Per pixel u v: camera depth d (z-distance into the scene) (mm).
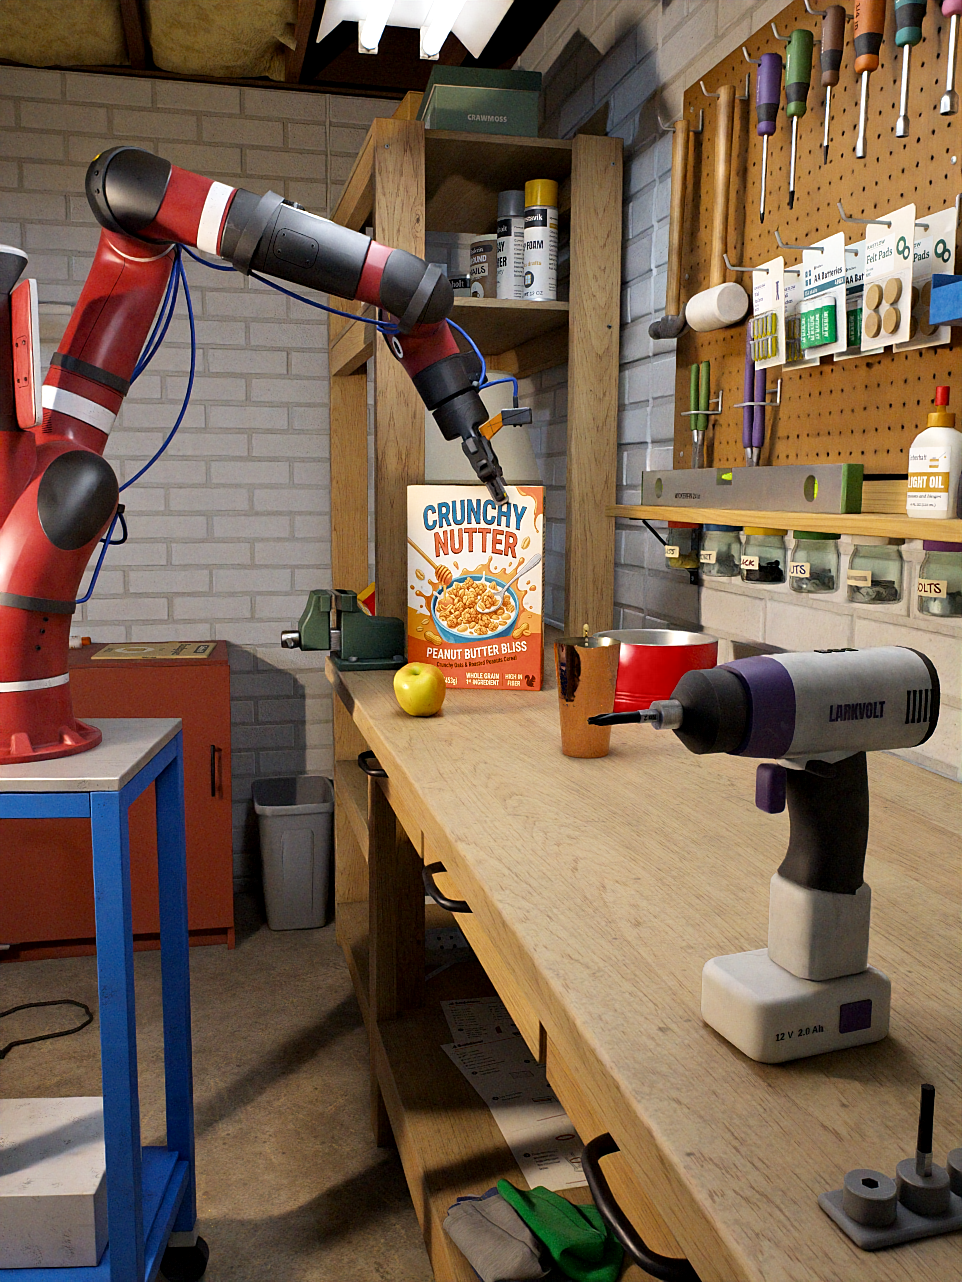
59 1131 1513
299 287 3097
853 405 1331
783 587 1556
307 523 3187
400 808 1575
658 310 1962
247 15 2625
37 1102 1584
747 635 1663
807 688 572
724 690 562
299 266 1451
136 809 2763
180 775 1577
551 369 2572
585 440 2097
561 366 2499
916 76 1199
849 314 1252
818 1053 596
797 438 1460
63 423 1534
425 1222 1548
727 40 1679
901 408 1239
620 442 2154
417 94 2373
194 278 3030
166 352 3038
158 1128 2082
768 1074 578
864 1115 541
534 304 2080
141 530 3083
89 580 3068
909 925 778
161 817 1572
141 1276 1359
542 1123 1668
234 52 2879
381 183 1950
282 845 2948
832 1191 474
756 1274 432
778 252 1496
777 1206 472
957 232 1140
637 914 795
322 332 3127
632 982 685
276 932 3001
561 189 2276
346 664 1834
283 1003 2589
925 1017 642
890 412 1260
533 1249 1315
